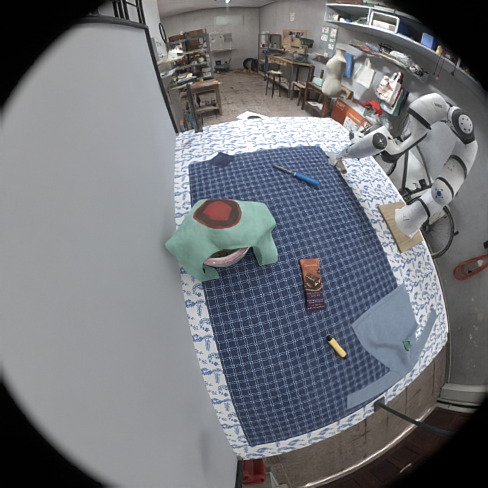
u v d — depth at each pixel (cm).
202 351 49.7
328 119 107.0
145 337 27.0
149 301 33.6
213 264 47.2
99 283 19.5
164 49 89.7
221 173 79.1
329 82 123.8
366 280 58.1
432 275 56.6
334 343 47.7
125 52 18.7
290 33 164.6
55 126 8.7
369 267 60.1
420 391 70.6
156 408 18.4
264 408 41.0
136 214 36.5
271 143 89.1
